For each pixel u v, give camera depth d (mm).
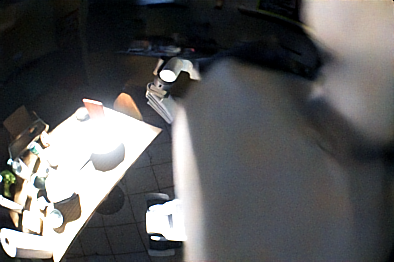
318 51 2262
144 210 1052
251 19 2431
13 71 1033
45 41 1463
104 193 486
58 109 1798
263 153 53
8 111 1157
